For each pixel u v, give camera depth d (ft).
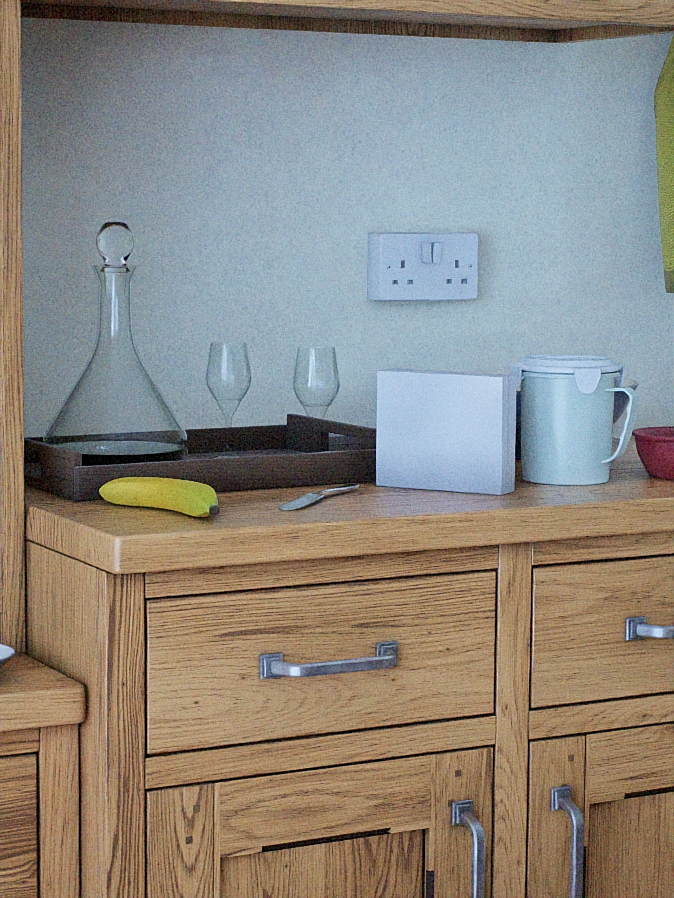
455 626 7.322
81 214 8.641
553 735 7.558
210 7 8.520
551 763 7.566
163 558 6.713
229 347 9.005
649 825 7.832
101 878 6.850
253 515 7.084
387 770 7.258
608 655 7.631
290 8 8.534
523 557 7.421
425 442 7.716
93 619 6.806
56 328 8.642
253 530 6.848
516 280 9.624
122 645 6.758
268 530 6.872
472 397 7.615
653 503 7.563
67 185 8.601
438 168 9.379
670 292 9.738
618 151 9.804
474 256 9.377
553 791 7.568
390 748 7.253
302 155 9.068
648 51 9.823
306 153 9.076
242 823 7.023
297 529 6.920
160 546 6.704
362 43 9.144
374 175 9.237
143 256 8.783
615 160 9.802
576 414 7.842
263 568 6.960
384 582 7.176
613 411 8.572
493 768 7.471
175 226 8.835
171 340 8.880
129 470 7.441
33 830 6.898
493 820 7.487
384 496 7.556
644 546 7.655
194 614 6.863
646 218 9.914
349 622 7.129
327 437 8.523
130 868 6.852
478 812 7.445
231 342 9.007
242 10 8.647
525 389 7.935
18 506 7.260
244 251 8.991
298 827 7.121
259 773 7.032
